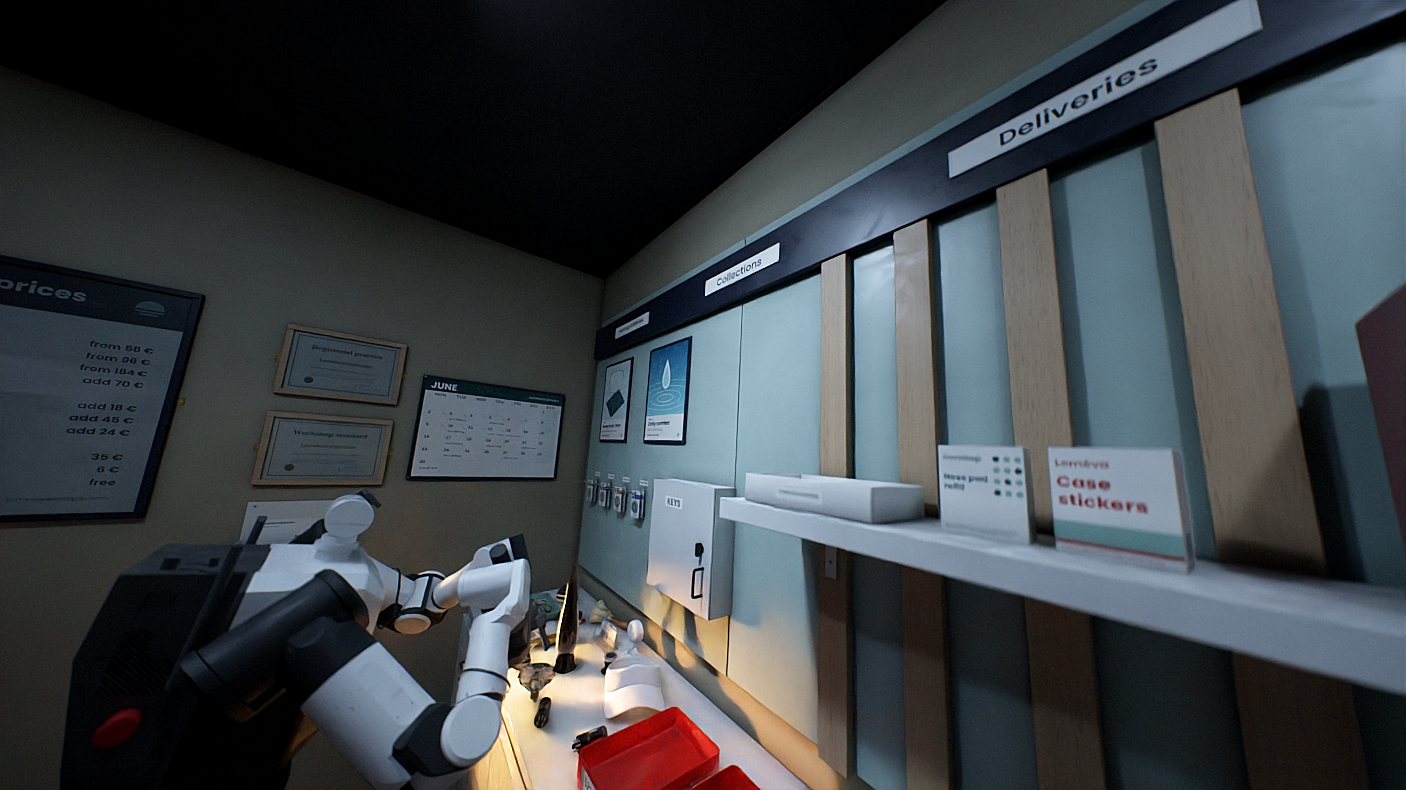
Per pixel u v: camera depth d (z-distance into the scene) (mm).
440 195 1437
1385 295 349
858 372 760
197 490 1146
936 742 554
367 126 1136
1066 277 528
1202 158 431
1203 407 407
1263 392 379
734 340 1082
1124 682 438
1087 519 375
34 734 955
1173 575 315
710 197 1327
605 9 796
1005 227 574
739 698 914
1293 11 394
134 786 490
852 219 790
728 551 955
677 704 962
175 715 506
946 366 634
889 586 657
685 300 1272
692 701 977
